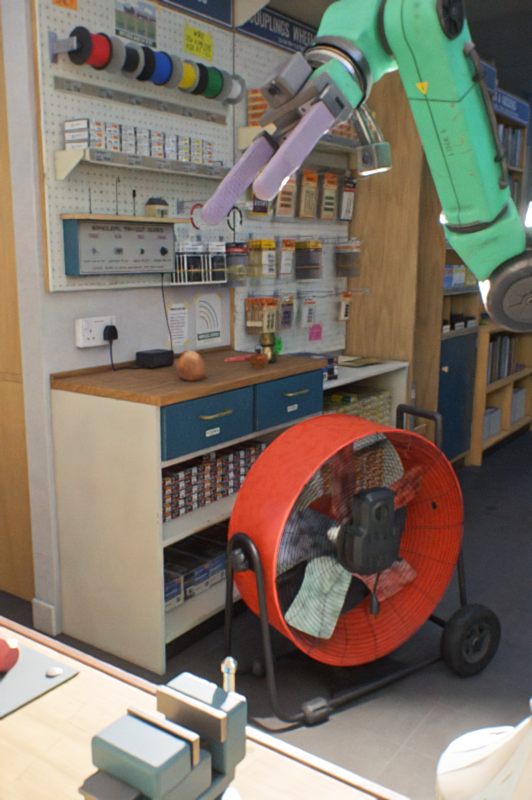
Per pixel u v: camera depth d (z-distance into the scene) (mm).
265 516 1908
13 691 596
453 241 761
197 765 430
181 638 2312
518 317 792
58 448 2296
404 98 3327
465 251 767
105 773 415
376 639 2077
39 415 2291
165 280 2592
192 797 429
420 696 2097
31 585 2626
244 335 3001
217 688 467
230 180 642
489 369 4482
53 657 651
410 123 3329
